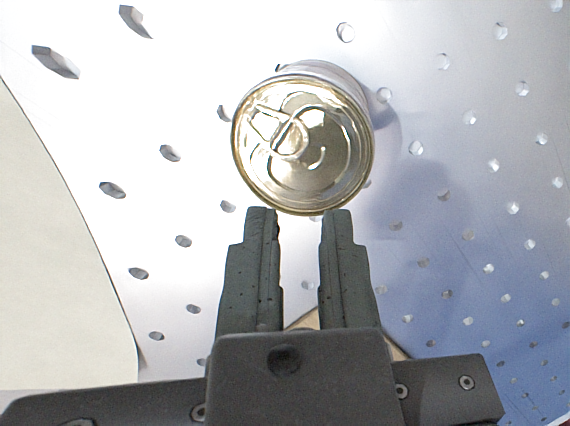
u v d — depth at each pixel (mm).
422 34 235
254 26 200
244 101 144
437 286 388
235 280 97
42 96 193
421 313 403
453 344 450
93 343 283
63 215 225
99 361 291
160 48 193
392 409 60
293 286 326
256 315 94
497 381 529
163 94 204
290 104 154
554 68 283
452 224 348
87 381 291
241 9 194
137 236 246
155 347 306
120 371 298
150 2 183
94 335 279
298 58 218
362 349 65
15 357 272
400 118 269
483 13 239
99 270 250
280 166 170
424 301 394
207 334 319
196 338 317
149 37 195
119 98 200
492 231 369
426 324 415
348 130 172
